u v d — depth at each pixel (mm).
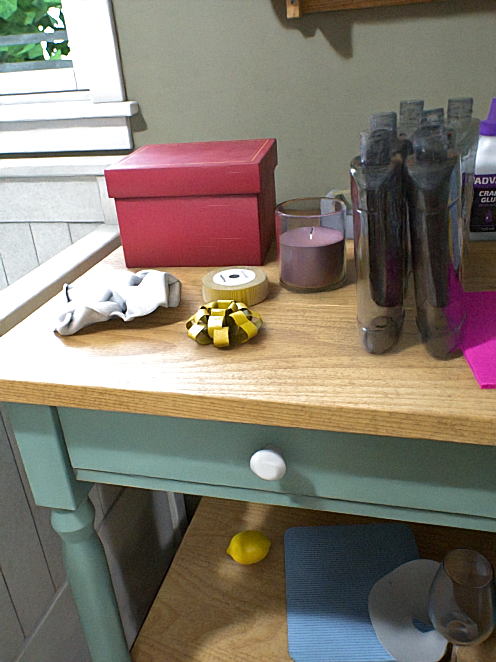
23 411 616
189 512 1395
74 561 711
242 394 508
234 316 580
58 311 647
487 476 519
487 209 772
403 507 562
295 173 981
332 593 965
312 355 558
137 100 993
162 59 954
